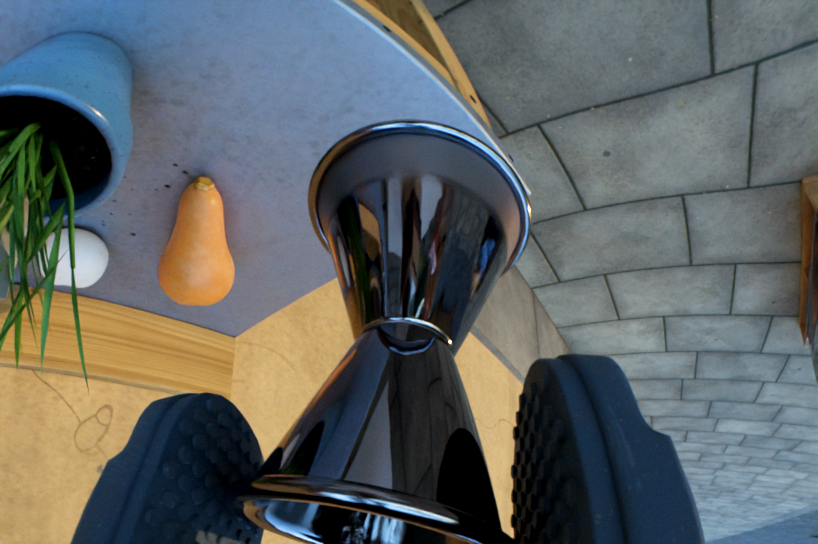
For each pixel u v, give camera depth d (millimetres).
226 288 285
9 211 88
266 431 559
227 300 387
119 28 67
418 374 51
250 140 162
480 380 929
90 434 425
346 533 85
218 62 99
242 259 306
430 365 52
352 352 60
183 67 101
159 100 126
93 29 64
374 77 99
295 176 194
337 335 614
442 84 91
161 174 195
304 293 358
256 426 548
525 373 1078
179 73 106
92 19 57
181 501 61
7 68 53
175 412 59
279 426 570
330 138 154
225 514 71
